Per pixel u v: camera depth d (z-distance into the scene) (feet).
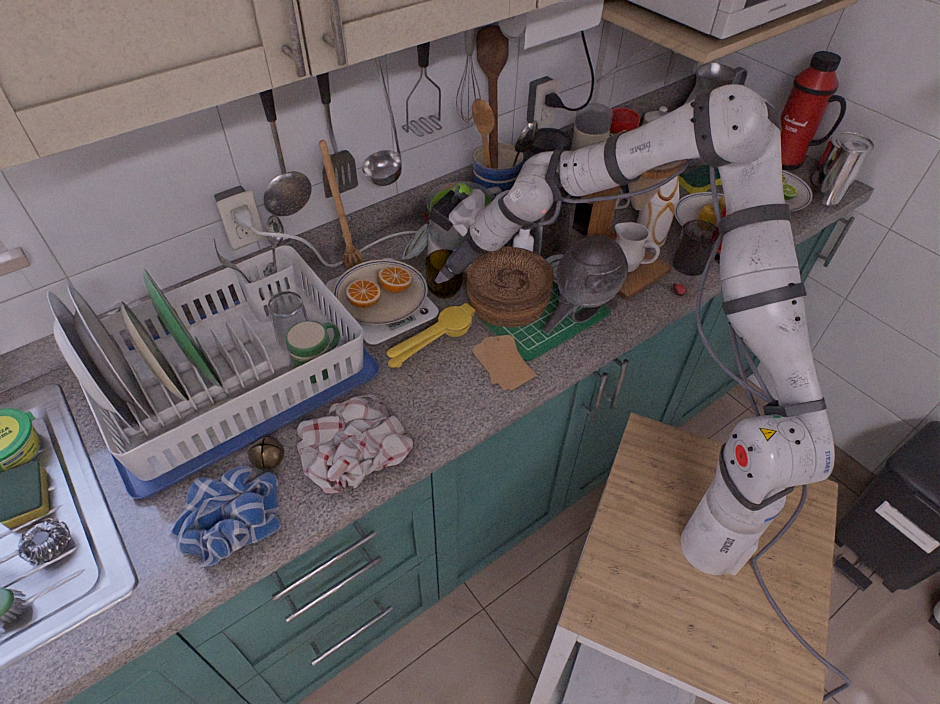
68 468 3.550
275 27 2.572
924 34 4.628
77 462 3.576
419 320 4.251
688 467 3.652
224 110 3.725
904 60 4.802
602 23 5.120
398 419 3.787
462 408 3.842
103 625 2.996
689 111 2.653
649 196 4.109
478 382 3.976
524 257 4.453
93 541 3.266
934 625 5.842
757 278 2.541
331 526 3.368
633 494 3.536
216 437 3.621
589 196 4.705
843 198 5.286
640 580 3.214
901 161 5.130
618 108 5.551
